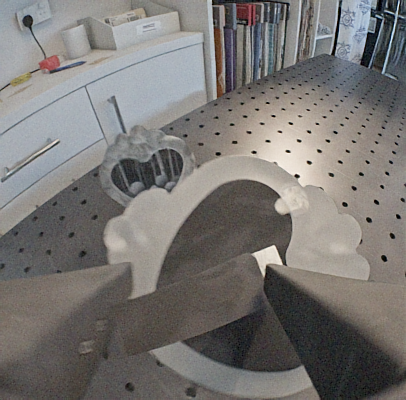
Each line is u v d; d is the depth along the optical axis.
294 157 0.424
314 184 0.375
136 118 0.626
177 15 0.596
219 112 0.554
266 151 0.441
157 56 0.554
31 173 0.475
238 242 0.114
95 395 0.191
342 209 0.336
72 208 0.385
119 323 0.062
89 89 0.478
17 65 0.566
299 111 0.540
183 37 0.565
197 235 0.116
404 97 0.628
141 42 0.580
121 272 0.078
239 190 0.124
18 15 0.444
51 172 0.518
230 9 0.614
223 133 0.491
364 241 0.293
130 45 0.563
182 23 0.630
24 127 0.408
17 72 0.580
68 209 0.384
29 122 0.412
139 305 0.068
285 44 0.981
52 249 0.330
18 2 0.428
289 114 0.531
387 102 0.588
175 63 0.607
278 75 0.714
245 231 0.116
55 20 0.566
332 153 0.426
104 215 0.369
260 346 0.096
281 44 0.914
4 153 0.398
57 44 0.629
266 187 0.123
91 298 0.052
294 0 0.778
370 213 0.324
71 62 0.556
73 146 0.529
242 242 0.114
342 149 0.433
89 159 0.586
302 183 0.379
